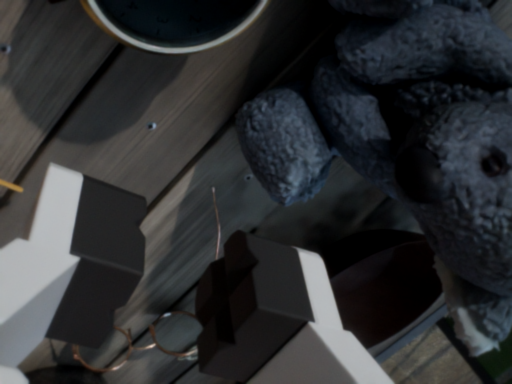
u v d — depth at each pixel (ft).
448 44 0.903
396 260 1.746
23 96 0.914
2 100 0.903
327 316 0.248
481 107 0.820
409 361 9.741
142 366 1.694
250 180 1.271
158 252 1.332
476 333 0.851
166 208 1.237
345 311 1.812
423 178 0.762
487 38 0.892
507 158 0.738
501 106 0.825
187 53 0.780
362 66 0.941
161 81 1.002
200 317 0.284
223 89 1.066
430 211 0.793
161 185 1.185
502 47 0.887
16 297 0.165
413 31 0.906
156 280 1.407
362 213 1.527
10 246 0.181
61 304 0.214
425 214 0.801
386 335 1.805
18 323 0.173
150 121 1.057
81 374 1.536
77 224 0.208
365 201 1.493
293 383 0.246
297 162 0.990
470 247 0.767
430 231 0.858
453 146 0.766
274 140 1.010
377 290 1.812
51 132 1.018
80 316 0.221
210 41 0.765
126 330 1.519
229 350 0.249
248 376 0.266
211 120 1.110
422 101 0.960
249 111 1.043
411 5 0.814
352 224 1.547
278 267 0.258
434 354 10.042
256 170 1.048
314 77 1.030
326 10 1.018
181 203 1.243
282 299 0.242
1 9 0.792
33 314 0.184
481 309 0.841
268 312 0.233
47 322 0.213
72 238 0.202
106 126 1.027
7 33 0.824
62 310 0.217
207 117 1.101
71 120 0.988
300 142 1.004
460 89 0.932
